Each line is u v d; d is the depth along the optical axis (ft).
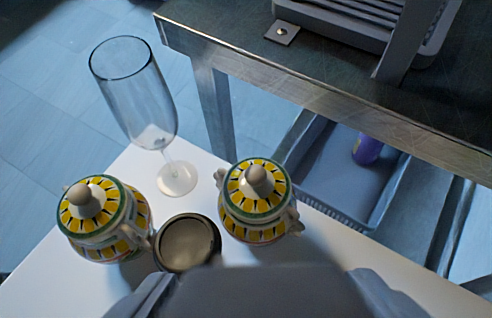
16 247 3.825
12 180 4.282
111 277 1.272
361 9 1.130
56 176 4.291
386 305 0.296
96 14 5.974
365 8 1.125
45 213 4.032
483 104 0.988
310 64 1.092
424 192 3.332
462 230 2.931
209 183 1.466
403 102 1.000
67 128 4.683
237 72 1.238
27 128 4.702
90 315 1.205
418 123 0.963
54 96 4.997
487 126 0.948
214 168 1.504
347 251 1.299
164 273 0.387
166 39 1.324
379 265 1.269
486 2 1.228
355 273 0.375
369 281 0.347
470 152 0.940
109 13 5.978
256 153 4.388
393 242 3.085
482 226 2.601
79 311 1.213
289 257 1.293
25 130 4.685
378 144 3.127
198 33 1.189
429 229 3.138
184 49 1.309
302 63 1.095
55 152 4.481
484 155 0.922
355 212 3.230
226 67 1.251
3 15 6.033
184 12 1.248
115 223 0.993
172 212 1.401
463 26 1.165
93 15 5.962
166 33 1.292
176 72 5.183
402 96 1.012
